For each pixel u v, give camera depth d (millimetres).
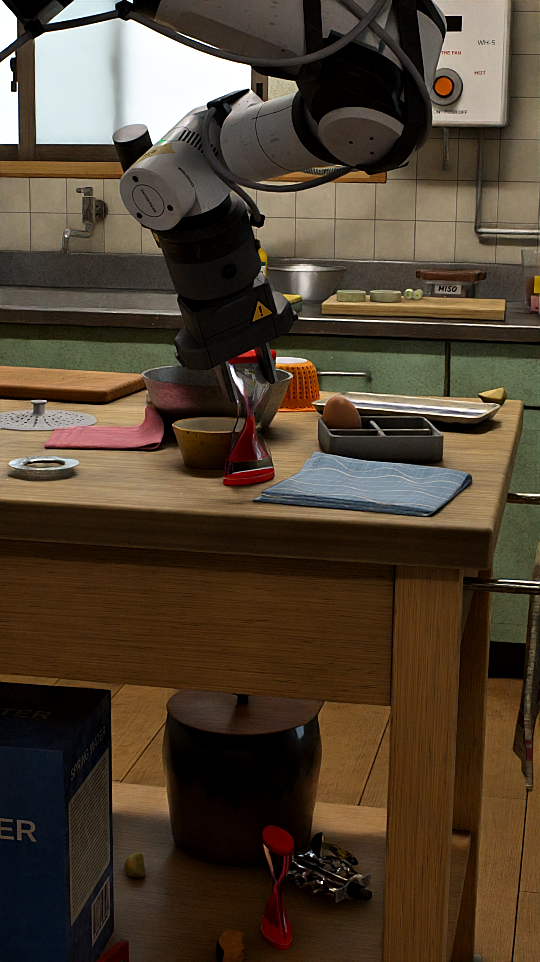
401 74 1134
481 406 1976
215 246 1391
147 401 2056
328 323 3377
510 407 2074
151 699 3358
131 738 3131
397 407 2011
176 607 1515
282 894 1993
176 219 1345
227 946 1797
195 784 2044
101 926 1828
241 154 1296
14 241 4084
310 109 1155
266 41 1120
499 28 3566
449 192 3828
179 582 1509
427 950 1526
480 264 3837
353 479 1569
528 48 3718
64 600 1538
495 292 3842
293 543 1433
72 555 1526
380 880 2035
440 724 1474
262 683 1513
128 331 3495
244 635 1507
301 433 1857
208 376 1941
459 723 2160
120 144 1383
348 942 1872
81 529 1473
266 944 1864
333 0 1109
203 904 1963
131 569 1516
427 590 1449
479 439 1834
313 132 1236
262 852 2063
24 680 3466
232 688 1521
